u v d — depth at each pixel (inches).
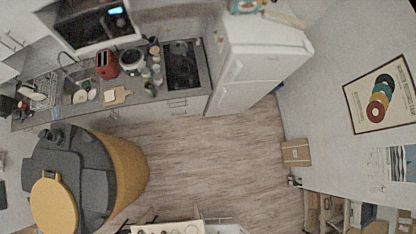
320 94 55.13
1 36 19.41
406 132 20.39
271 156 85.66
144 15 25.96
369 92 31.57
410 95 17.81
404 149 21.10
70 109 52.65
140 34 34.07
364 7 23.27
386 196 26.13
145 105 59.96
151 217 81.01
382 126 28.40
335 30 38.15
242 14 31.86
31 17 19.86
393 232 29.33
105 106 52.14
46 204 34.59
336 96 46.56
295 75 69.31
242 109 79.75
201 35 56.11
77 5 24.76
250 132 87.62
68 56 46.71
